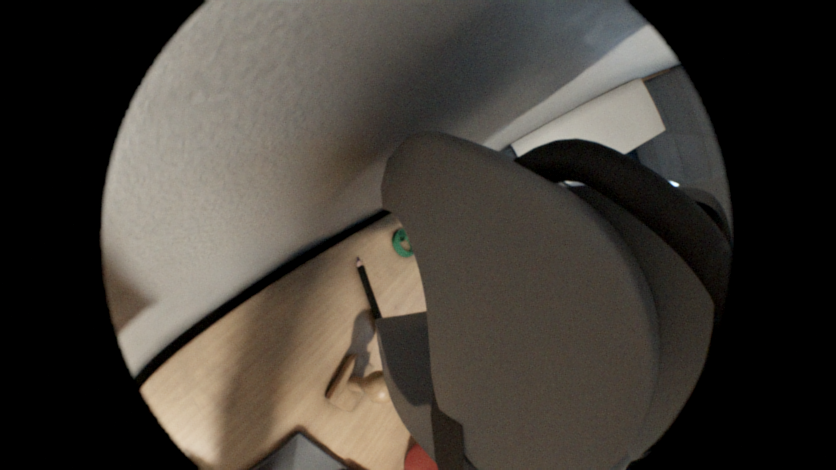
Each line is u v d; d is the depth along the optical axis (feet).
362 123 0.189
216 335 0.369
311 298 0.674
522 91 0.352
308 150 0.172
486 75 0.212
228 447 0.187
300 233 0.453
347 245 0.899
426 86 0.181
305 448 0.367
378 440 0.561
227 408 0.278
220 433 0.202
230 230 0.185
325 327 0.666
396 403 0.198
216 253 0.198
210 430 0.180
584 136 2.098
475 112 0.361
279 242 0.391
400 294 1.023
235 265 0.296
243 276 0.404
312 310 0.657
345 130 0.182
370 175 0.392
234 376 0.354
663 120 2.739
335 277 0.788
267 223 0.257
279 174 0.173
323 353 0.613
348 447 0.470
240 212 0.173
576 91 0.653
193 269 0.169
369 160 0.308
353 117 0.168
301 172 0.202
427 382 0.201
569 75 0.344
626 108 1.569
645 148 4.977
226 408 0.275
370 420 0.594
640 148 5.423
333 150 0.205
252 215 0.201
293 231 0.395
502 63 0.191
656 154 4.279
